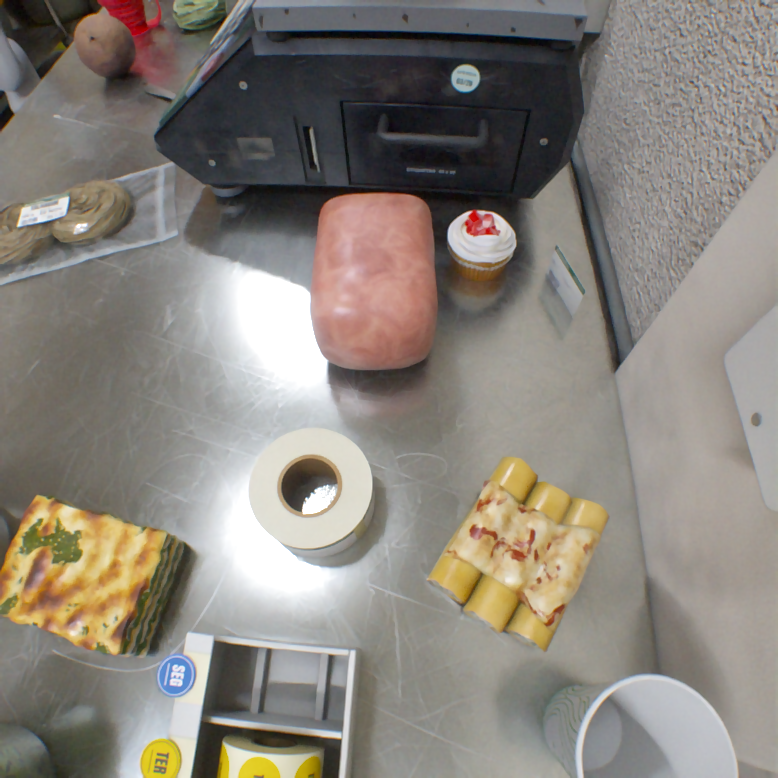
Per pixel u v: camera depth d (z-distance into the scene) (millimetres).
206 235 522
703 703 213
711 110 424
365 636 332
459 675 318
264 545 364
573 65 362
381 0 340
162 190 564
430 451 397
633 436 392
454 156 449
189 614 341
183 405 423
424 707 309
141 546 323
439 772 290
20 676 320
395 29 350
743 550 245
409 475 388
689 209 470
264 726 268
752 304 246
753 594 234
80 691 315
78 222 504
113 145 616
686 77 464
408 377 430
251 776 238
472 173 464
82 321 472
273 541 366
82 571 317
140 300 482
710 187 431
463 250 448
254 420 414
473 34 362
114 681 319
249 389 429
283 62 381
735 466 257
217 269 497
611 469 384
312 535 327
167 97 668
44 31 1967
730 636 249
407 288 363
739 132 385
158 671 271
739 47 379
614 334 615
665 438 338
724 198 410
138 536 327
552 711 285
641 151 574
